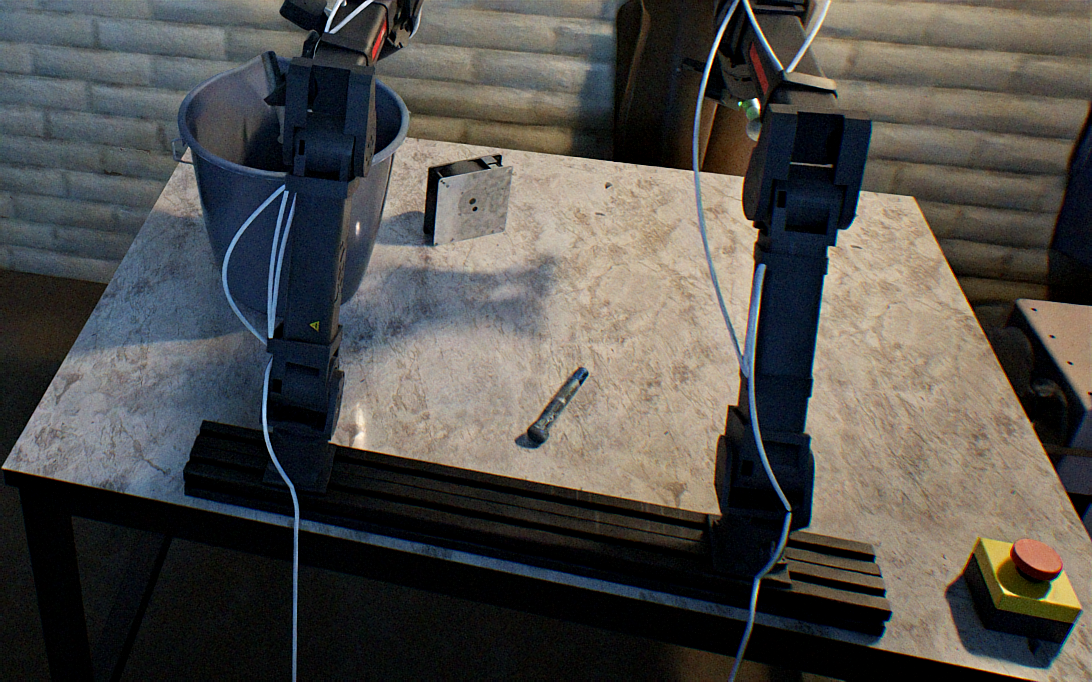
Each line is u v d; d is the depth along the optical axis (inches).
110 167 99.76
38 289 106.64
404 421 50.50
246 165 61.69
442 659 71.62
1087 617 41.13
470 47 85.87
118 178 100.40
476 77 87.02
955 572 42.94
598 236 63.16
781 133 38.15
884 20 77.15
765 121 38.85
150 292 59.18
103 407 51.57
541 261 61.13
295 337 43.61
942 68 77.87
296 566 44.63
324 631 73.54
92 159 99.80
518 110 87.33
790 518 39.54
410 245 62.64
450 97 88.18
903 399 51.30
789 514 39.57
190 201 66.99
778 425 39.63
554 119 87.02
